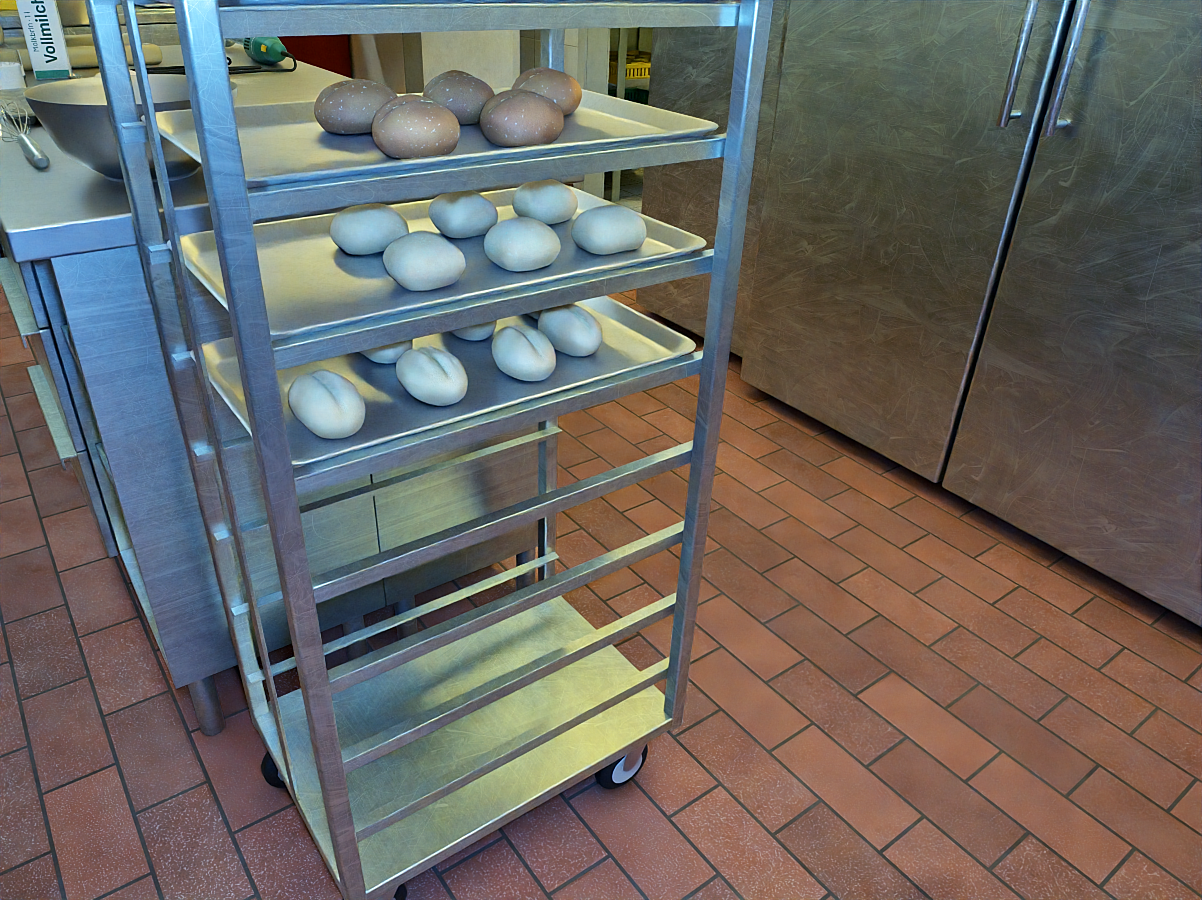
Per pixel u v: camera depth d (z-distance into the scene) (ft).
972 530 6.907
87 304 3.452
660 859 4.318
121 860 4.173
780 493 7.259
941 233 6.529
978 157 6.125
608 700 4.175
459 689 4.580
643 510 6.961
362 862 3.700
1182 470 5.599
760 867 4.300
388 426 2.966
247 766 4.686
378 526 4.827
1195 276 5.222
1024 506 6.607
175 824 4.359
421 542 3.072
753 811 4.581
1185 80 4.970
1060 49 5.529
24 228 3.155
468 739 4.298
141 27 10.963
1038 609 6.097
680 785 4.706
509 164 2.586
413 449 2.834
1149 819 4.615
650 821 4.505
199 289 3.691
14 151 4.178
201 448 3.553
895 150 6.643
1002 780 4.810
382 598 5.075
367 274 3.014
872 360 7.387
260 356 2.298
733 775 4.777
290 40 19.388
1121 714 5.266
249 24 2.009
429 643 3.271
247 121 3.047
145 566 4.094
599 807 4.566
